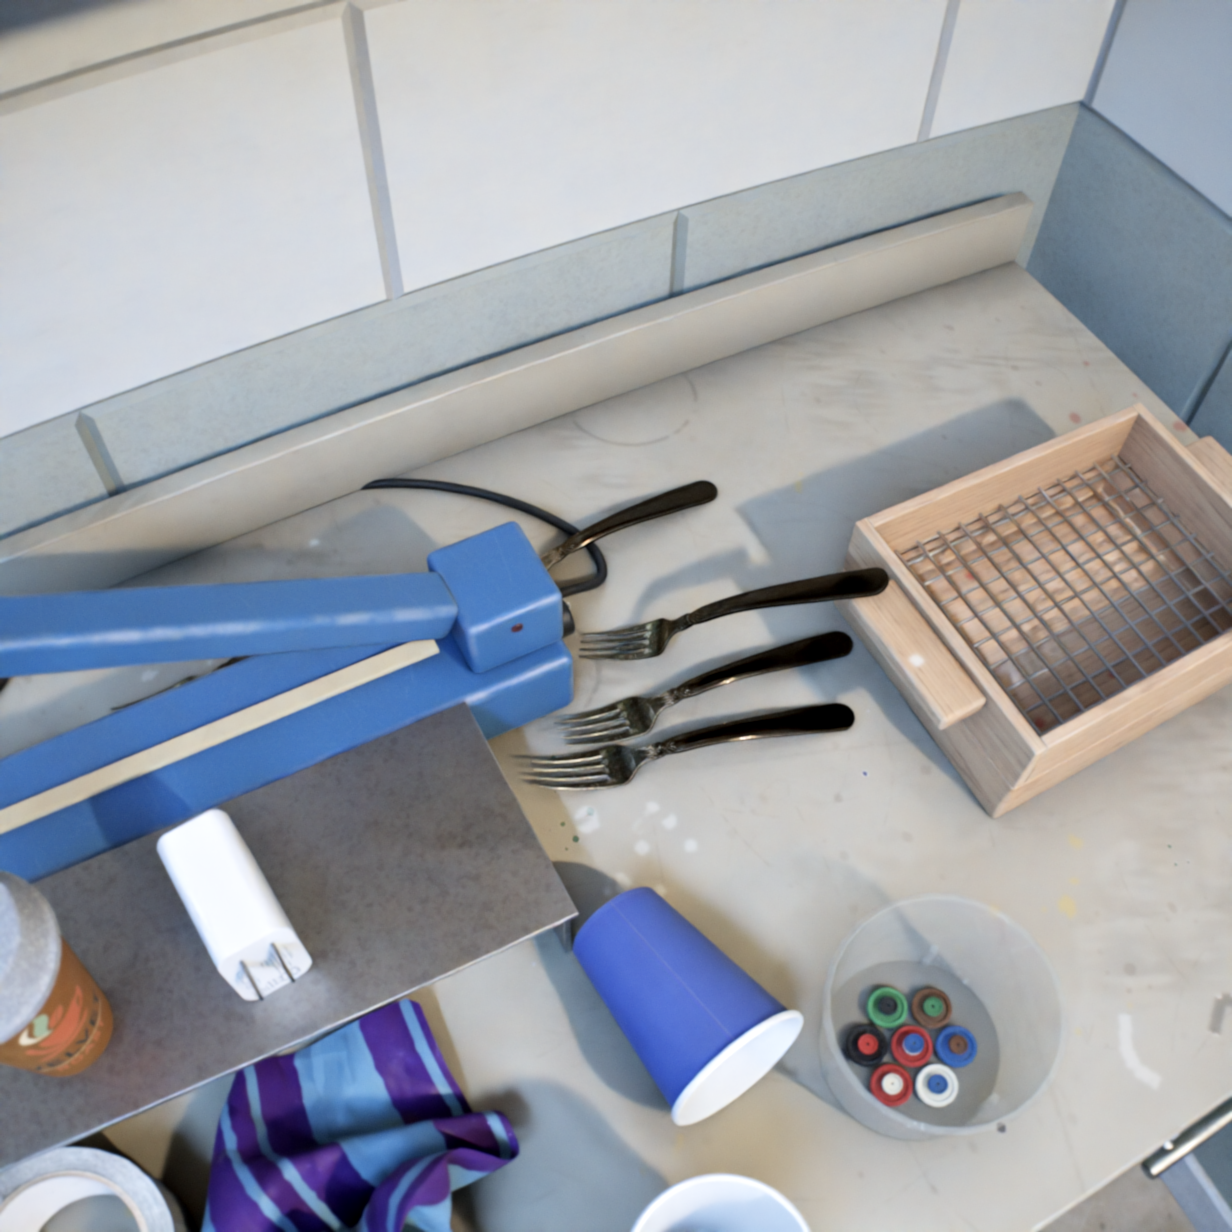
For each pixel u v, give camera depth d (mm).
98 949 544
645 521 762
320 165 623
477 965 608
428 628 607
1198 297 850
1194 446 718
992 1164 550
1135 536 717
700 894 632
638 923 565
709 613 678
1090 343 883
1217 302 835
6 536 711
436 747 611
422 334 755
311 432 736
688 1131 560
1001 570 700
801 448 813
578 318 812
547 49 632
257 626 542
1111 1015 592
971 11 749
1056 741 593
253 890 500
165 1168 543
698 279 837
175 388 691
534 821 655
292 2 542
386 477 790
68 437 678
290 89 578
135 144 560
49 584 712
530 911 562
